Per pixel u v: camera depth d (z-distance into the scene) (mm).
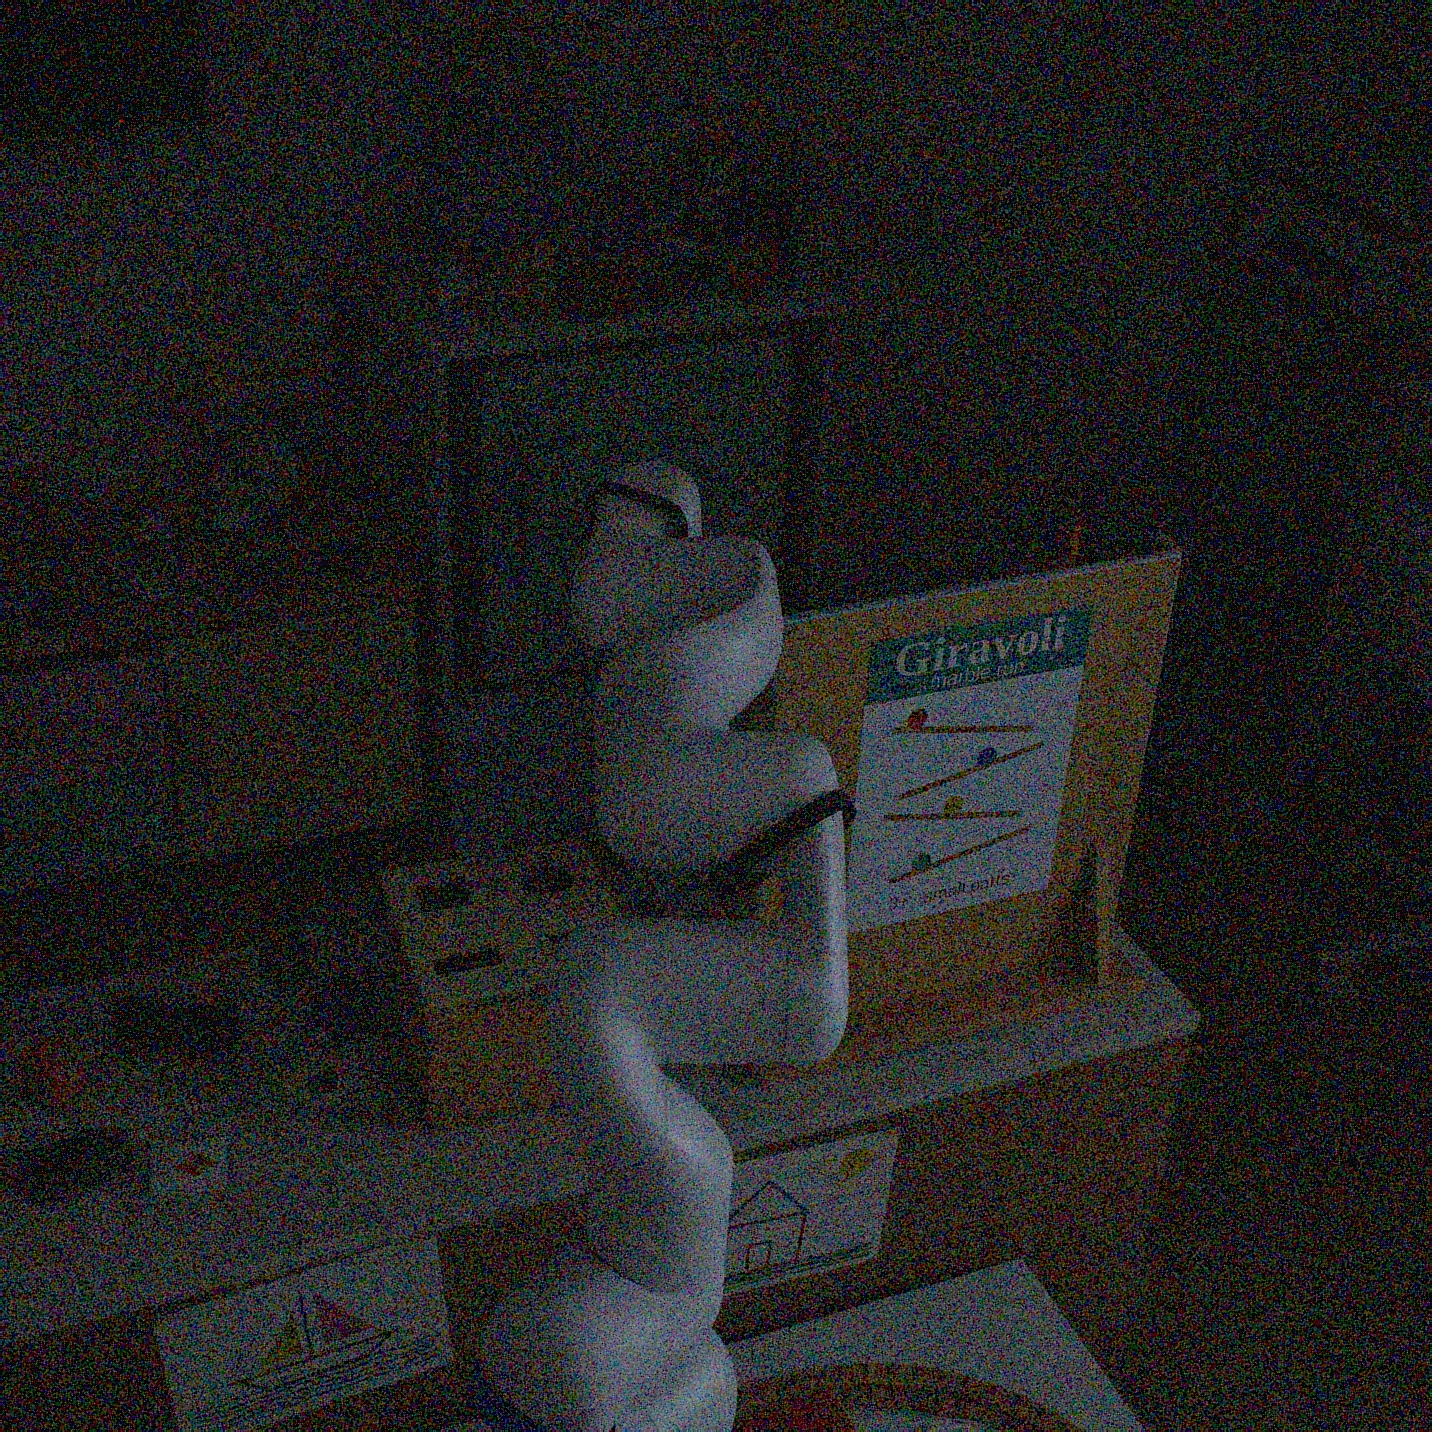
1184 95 3563
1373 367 3634
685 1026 1194
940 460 3765
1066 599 1601
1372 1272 2634
